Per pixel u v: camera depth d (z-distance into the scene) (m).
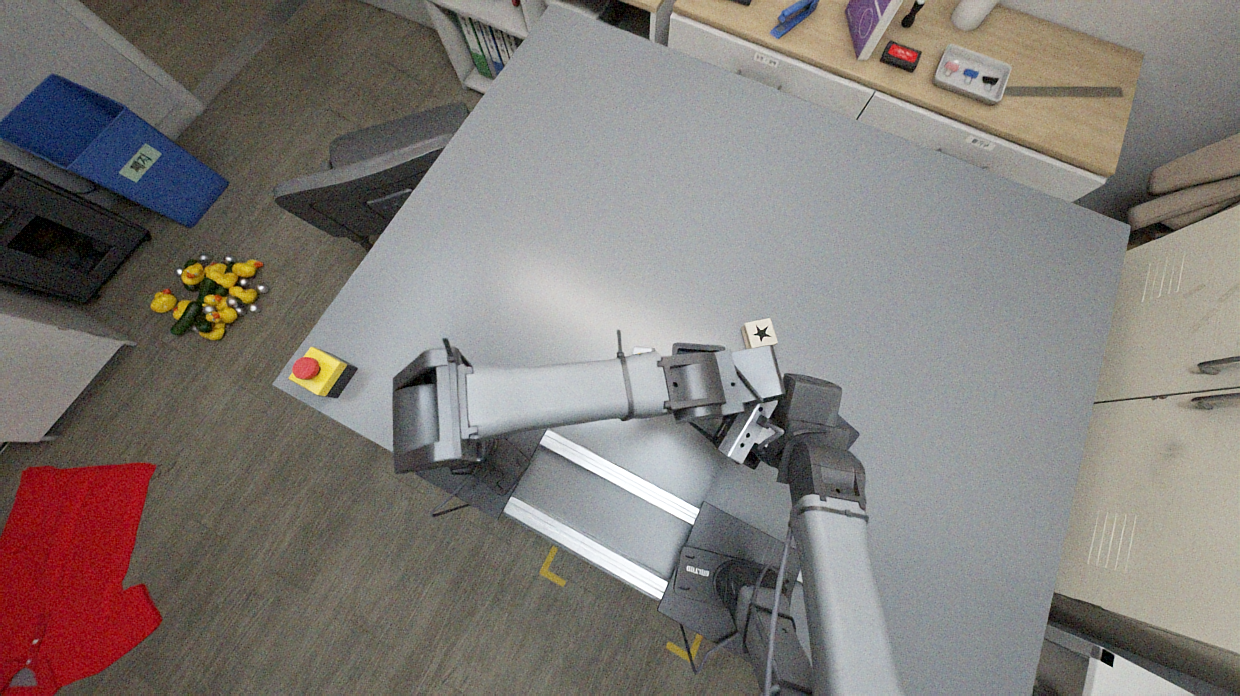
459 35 1.822
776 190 0.914
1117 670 0.707
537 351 0.821
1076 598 0.807
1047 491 0.751
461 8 1.588
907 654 0.685
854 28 1.104
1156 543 0.733
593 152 0.941
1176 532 0.714
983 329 0.831
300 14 2.149
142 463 1.564
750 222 0.894
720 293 0.852
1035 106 1.061
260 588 1.459
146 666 1.398
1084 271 0.863
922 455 0.768
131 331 1.705
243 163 1.915
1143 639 0.831
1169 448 0.779
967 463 0.764
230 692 1.378
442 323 0.836
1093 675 0.709
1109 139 1.035
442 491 1.541
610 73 0.999
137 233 1.741
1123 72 1.089
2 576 1.457
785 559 0.423
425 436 0.353
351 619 1.433
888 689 0.297
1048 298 0.847
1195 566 0.673
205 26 2.129
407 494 1.539
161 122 1.880
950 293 0.851
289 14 2.149
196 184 1.771
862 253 0.874
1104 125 1.046
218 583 1.463
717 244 0.881
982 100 1.056
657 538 0.732
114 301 1.739
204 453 1.578
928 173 0.925
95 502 1.525
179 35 2.114
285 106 1.998
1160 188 1.131
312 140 1.947
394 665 1.397
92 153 1.456
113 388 1.644
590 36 1.029
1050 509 0.743
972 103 1.064
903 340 0.825
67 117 1.596
